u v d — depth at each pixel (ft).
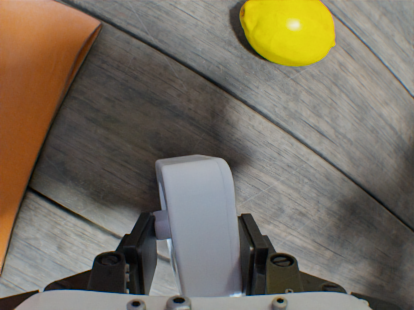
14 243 0.500
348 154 0.670
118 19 0.520
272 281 0.262
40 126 0.484
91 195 0.534
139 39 0.553
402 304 0.794
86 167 0.529
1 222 0.473
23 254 0.506
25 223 0.504
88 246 0.538
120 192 0.547
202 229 0.348
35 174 0.505
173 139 0.565
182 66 0.560
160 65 0.548
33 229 0.509
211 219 0.350
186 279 0.348
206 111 0.576
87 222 0.544
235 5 0.574
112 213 0.546
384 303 0.233
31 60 0.446
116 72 0.529
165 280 0.581
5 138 0.465
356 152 0.677
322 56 0.501
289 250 0.647
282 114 0.617
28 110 0.470
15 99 0.460
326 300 0.193
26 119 0.473
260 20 0.459
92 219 0.538
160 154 0.561
